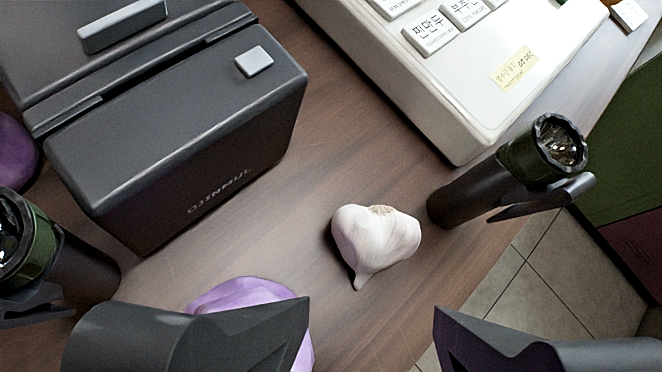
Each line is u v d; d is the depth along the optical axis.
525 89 0.337
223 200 0.298
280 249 0.294
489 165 0.254
